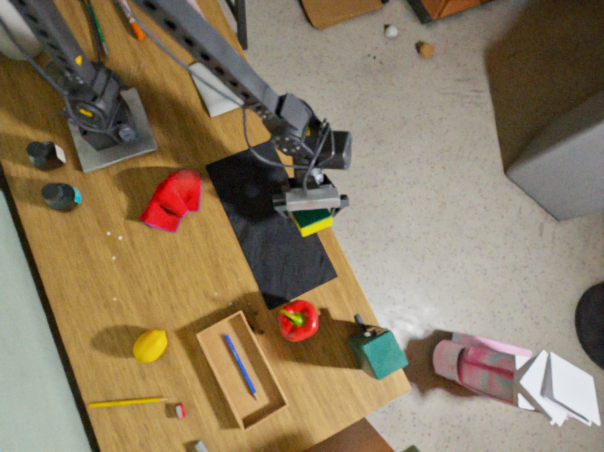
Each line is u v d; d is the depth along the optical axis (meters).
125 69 0.838
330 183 0.696
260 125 0.841
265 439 0.695
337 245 0.795
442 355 1.403
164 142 0.808
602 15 2.026
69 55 0.518
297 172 0.680
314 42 1.795
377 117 1.736
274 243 0.781
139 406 0.686
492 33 1.922
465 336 1.388
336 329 0.755
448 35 1.889
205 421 0.691
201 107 0.836
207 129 0.825
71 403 0.676
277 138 0.576
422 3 1.819
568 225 1.712
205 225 0.776
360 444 0.727
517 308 1.594
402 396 1.462
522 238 1.673
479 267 1.619
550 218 1.711
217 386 0.707
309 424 0.709
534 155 1.539
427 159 1.713
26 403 0.571
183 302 0.736
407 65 1.821
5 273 0.656
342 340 0.751
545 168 1.529
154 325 0.721
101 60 0.837
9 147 0.770
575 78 1.911
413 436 1.432
